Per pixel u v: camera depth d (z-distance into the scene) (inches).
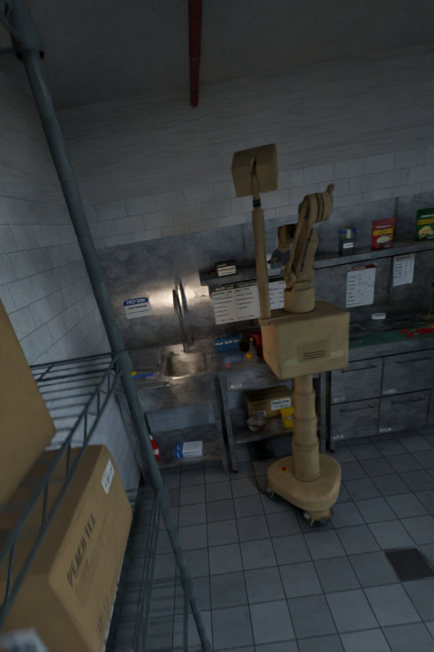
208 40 61.22
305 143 86.26
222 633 67.24
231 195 90.73
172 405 94.72
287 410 107.86
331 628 65.05
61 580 16.75
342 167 89.05
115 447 88.37
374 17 63.27
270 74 79.76
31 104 70.19
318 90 81.55
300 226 53.80
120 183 88.23
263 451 116.27
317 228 95.28
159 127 83.29
